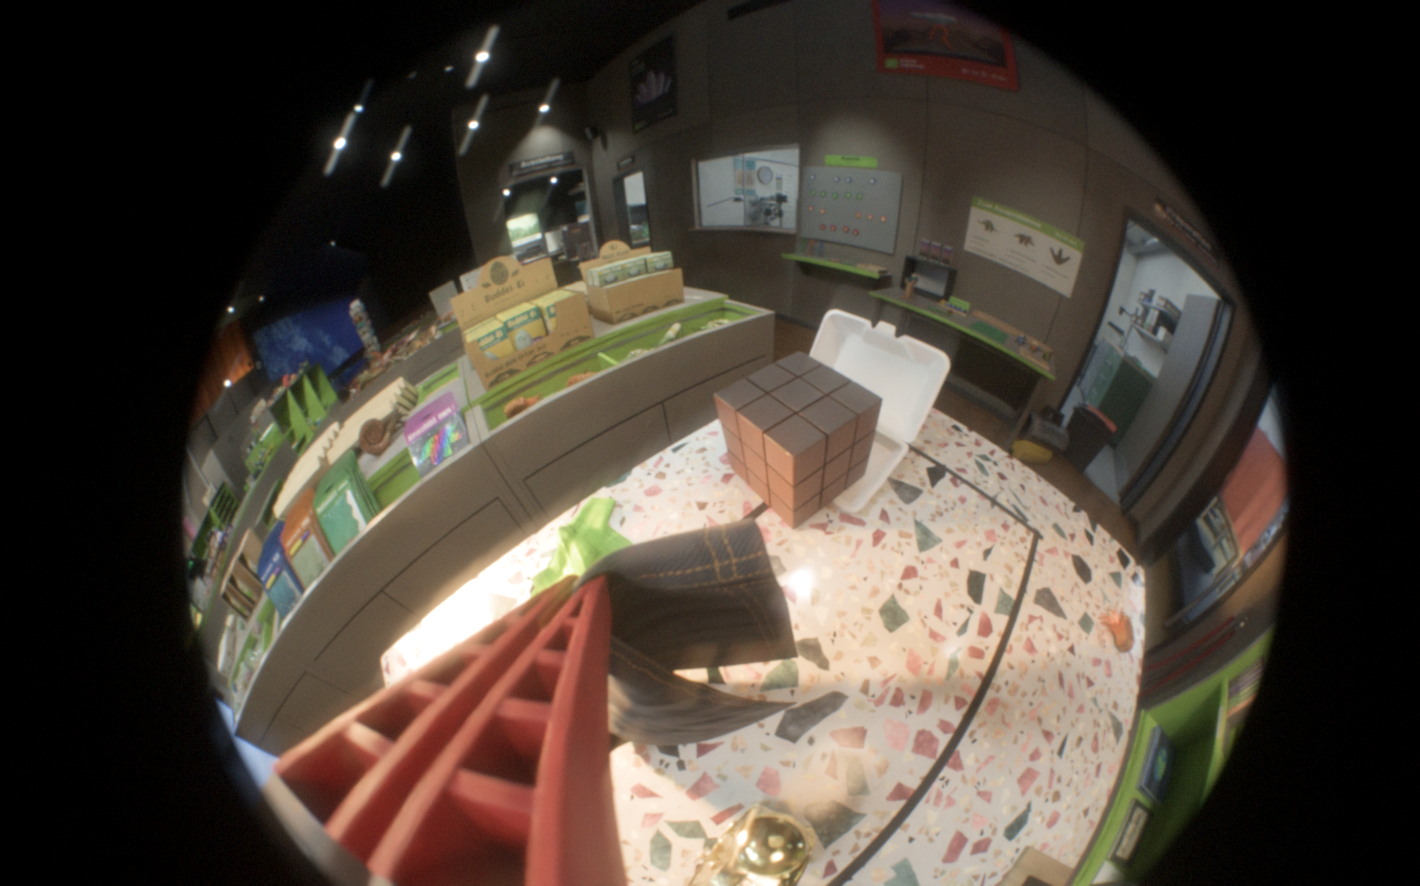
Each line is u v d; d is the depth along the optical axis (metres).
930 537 0.430
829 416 0.349
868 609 0.369
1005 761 0.220
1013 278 1.386
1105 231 0.569
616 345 0.842
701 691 0.127
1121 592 0.318
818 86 1.086
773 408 0.368
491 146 1.937
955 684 0.296
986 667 0.302
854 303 2.546
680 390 0.848
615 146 2.814
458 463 0.514
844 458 0.395
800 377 0.397
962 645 0.325
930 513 0.459
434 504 0.507
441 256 5.224
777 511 0.454
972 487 0.492
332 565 0.332
